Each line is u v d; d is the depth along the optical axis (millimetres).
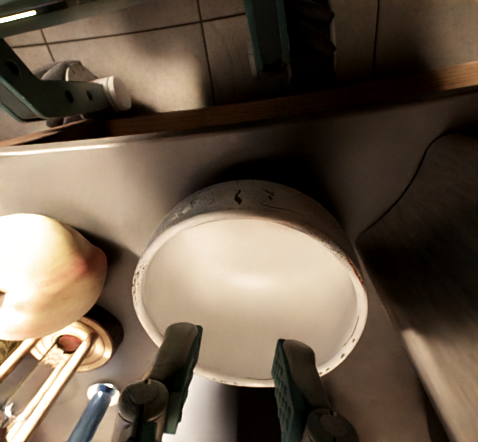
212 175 225
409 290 167
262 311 240
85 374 329
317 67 538
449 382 127
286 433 101
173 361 107
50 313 206
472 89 200
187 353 112
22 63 441
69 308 214
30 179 241
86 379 332
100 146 225
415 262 175
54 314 209
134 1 321
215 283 242
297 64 536
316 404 100
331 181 219
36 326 207
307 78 561
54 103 481
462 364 127
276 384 122
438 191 183
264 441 249
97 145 226
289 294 236
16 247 199
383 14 612
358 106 216
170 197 236
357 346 280
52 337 287
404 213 206
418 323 151
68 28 672
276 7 349
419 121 199
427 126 200
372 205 224
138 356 313
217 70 674
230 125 228
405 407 304
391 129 202
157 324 195
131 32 664
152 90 704
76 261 214
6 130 778
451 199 171
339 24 623
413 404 301
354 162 212
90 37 675
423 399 297
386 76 652
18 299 196
